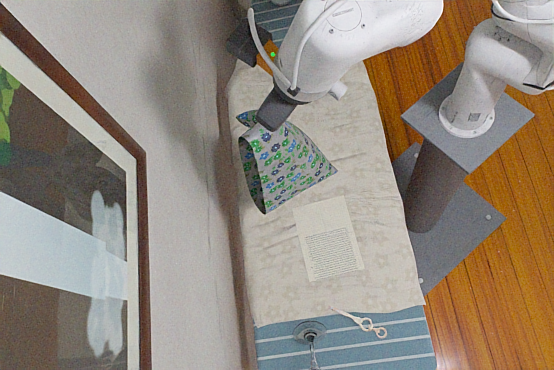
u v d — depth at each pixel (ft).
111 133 1.894
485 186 6.496
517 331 5.835
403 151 6.848
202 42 4.360
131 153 2.068
